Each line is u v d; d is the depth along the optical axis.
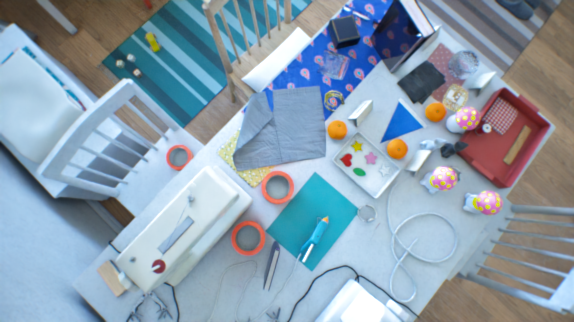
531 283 1.075
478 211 1.036
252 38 1.934
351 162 1.076
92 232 1.442
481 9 2.053
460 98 1.126
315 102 1.108
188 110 1.839
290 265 1.017
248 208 1.040
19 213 1.110
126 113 1.823
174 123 1.307
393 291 1.014
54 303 0.889
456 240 1.051
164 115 1.214
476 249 1.341
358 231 1.046
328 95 1.112
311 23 1.976
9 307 0.756
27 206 1.188
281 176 1.031
